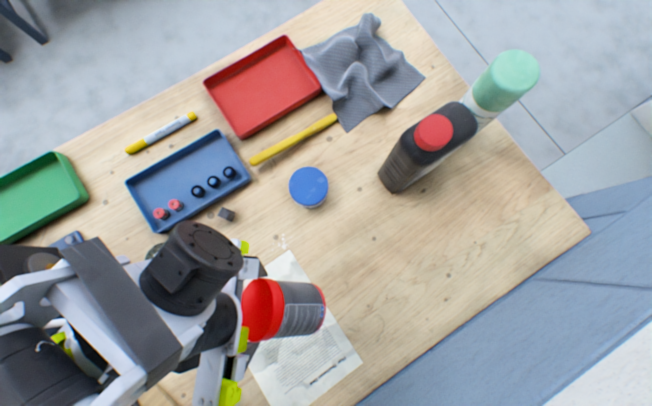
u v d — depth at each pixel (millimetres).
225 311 278
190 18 1663
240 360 309
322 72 605
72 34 1642
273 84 602
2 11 1420
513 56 393
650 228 461
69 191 562
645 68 1609
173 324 194
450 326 522
